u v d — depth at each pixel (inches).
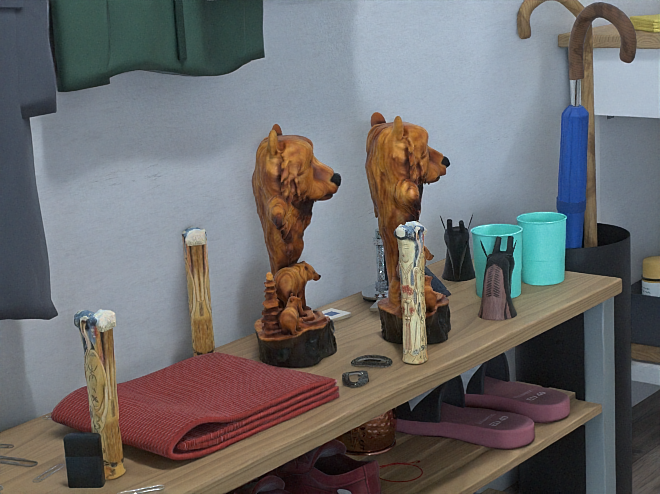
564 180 88.16
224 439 59.39
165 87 70.04
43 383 65.89
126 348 69.84
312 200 70.93
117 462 56.83
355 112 82.26
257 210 70.83
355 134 82.48
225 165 74.05
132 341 70.12
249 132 75.25
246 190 75.55
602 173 106.89
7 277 59.21
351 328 75.66
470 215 93.10
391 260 73.30
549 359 91.78
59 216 65.58
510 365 99.21
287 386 63.10
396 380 66.84
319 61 79.20
